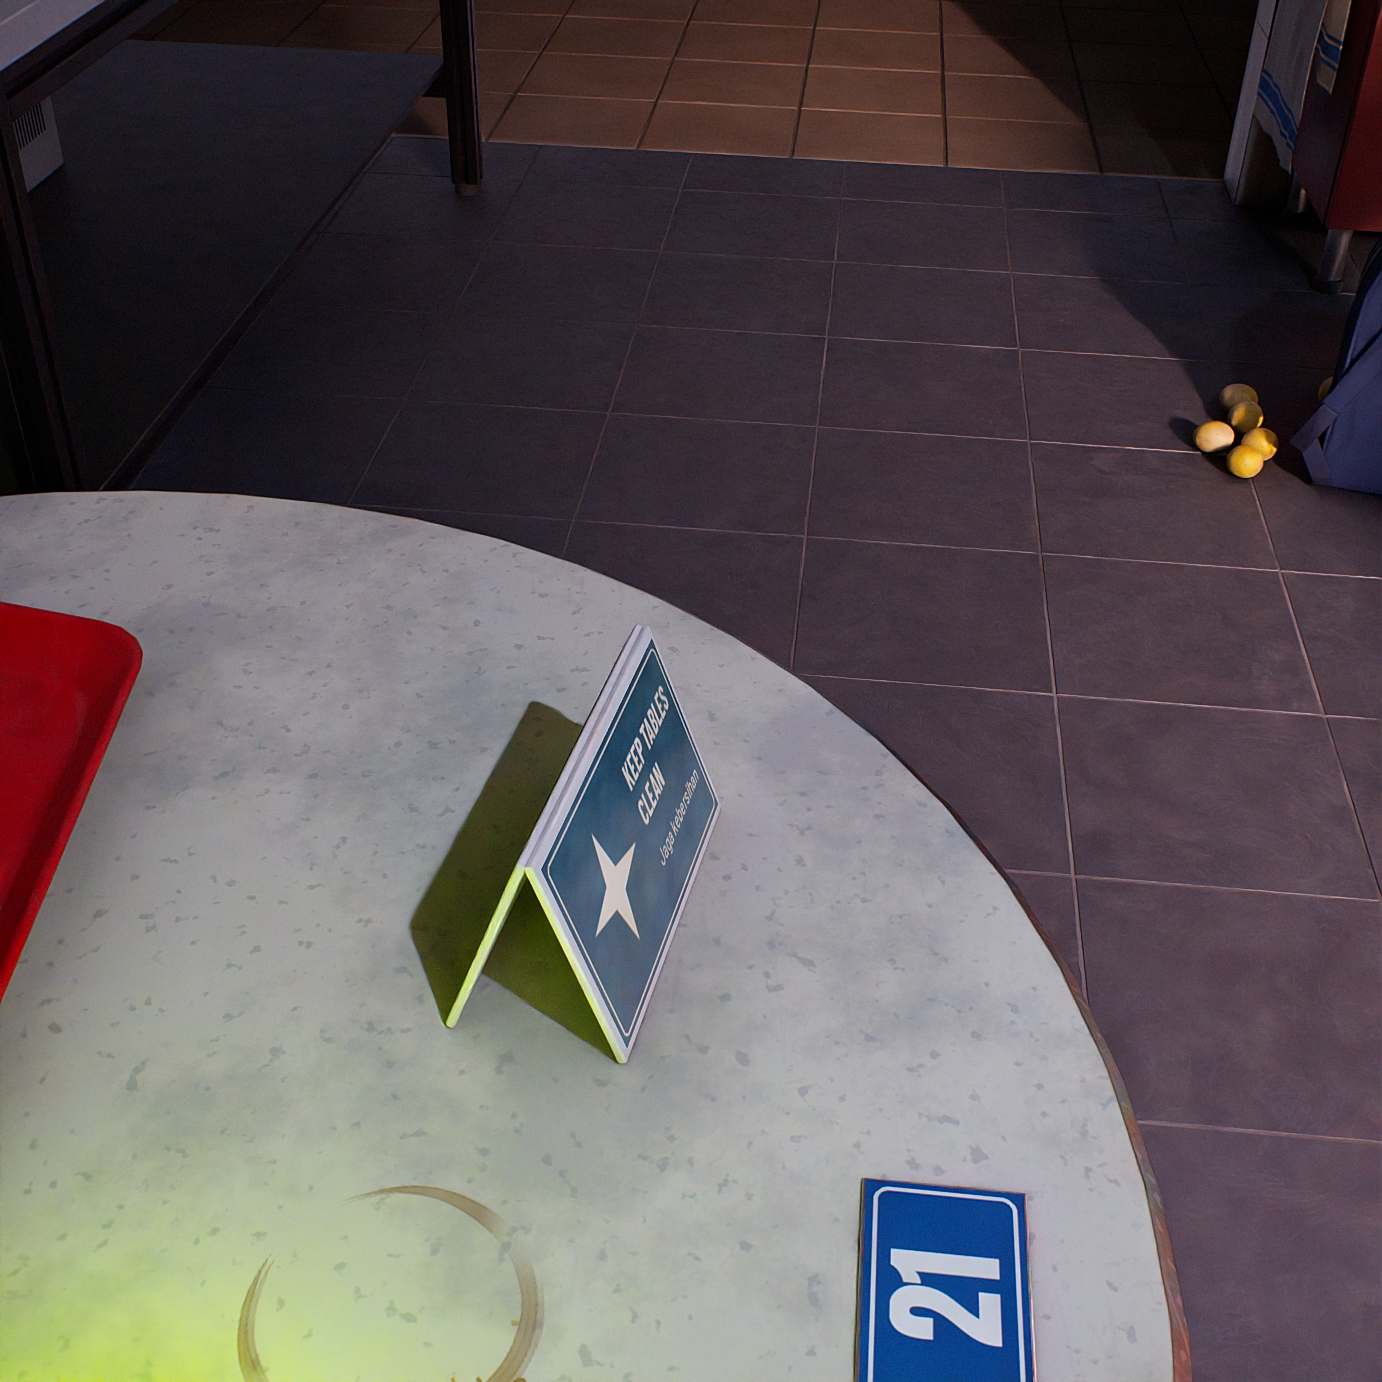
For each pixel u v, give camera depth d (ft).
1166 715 6.103
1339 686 6.263
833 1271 1.448
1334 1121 4.640
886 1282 1.434
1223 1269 4.257
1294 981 5.061
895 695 6.172
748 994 1.703
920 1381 1.361
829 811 1.930
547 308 8.813
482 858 1.857
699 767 1.878
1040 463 7.578
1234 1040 4.870
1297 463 7.622
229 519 2.418
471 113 9.781
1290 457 7.666
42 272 4.874
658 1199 1.504
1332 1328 4.126
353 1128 1.561
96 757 1.872
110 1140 1.544
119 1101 1.580
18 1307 1.405
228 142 8.516
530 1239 1.468
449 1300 1.419
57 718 2.018
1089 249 9.582
